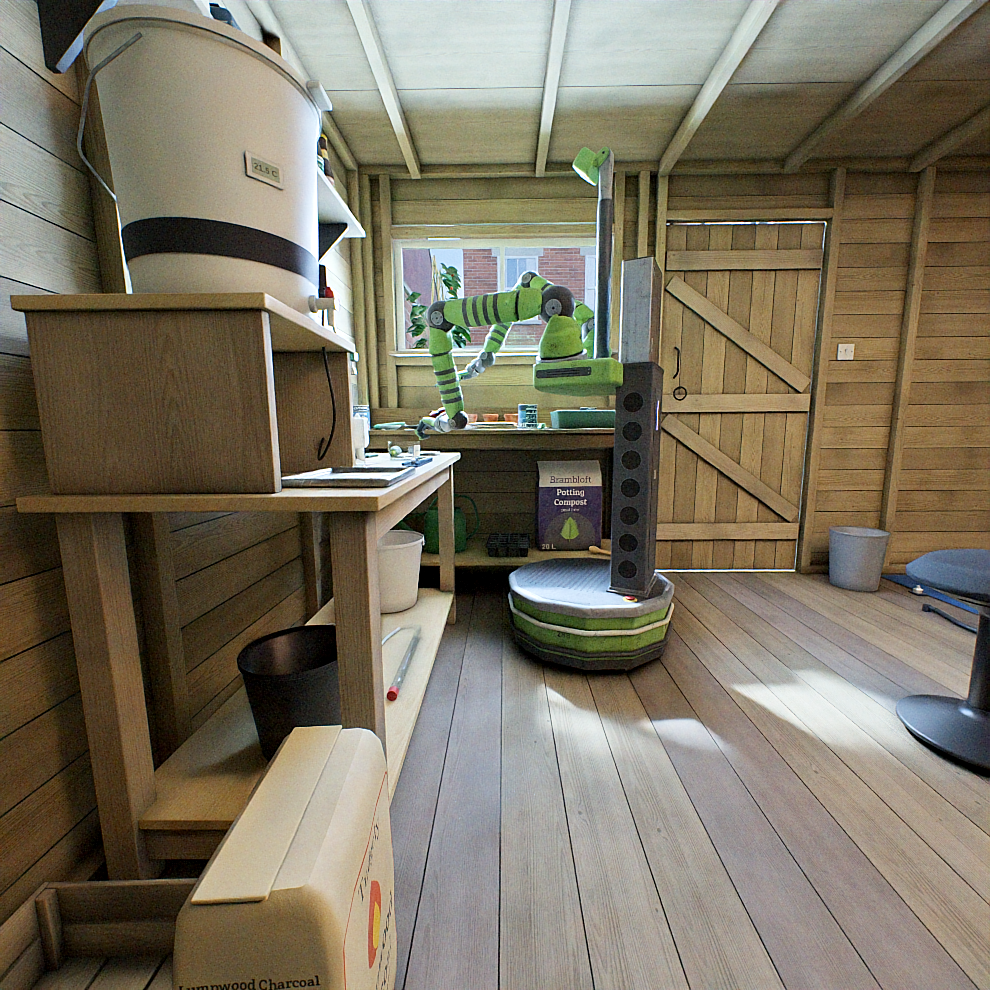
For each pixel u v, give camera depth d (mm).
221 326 696
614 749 1226
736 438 2632
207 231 726
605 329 1649
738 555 2730
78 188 873
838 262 2491
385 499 742
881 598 2296
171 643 1043
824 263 2478
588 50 1687
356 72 1783
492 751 1222
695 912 812
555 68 1679
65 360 706
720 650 1770
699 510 2694
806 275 2502
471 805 1046
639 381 1525
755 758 1189
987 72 1805
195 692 1195
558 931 782
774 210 2414
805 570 2690
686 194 2451
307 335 885
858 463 2644
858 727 1309
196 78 690
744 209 2415
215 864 449
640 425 1541
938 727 1226
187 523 1168
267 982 425
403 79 1820
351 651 769
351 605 758
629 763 1175
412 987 705
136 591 1005
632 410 1547
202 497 705
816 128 2135
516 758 1195
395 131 2026
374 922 567
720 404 2584
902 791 1078
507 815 1019
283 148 780
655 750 1221
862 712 1378
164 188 709
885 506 2645
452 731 1304
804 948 754
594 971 724
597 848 937
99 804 817
